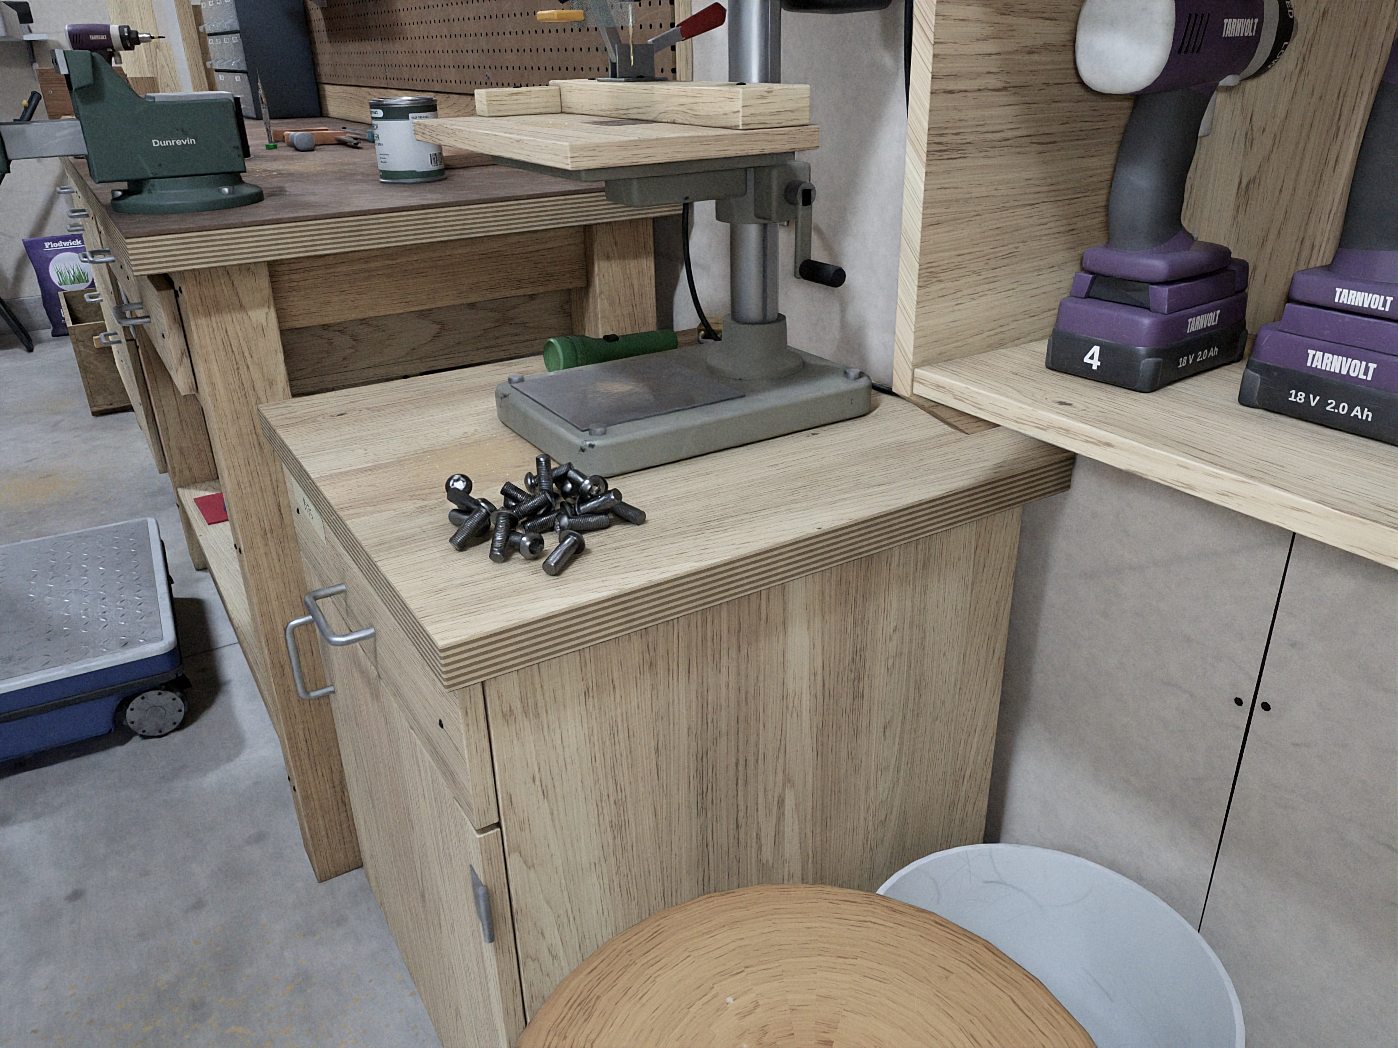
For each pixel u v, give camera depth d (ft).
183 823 5.180
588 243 4.448
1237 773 2.844
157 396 7.159
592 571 2.426
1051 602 3.280
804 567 2.616
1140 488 2.894
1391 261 1.775
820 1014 1.783
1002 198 2.241
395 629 2.664
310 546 3.579
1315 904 2.735
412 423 3.411
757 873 3.000
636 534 2.603
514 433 3.302
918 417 3.357
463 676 2.194
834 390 3.267
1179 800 3.035
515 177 4.592
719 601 2.504
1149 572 2.935
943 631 3.067
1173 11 1.779
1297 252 2.337
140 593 6.130
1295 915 2.795
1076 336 2.156
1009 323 2.387
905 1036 1.739
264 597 4.179
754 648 2.678
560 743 2.447
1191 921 3.103
